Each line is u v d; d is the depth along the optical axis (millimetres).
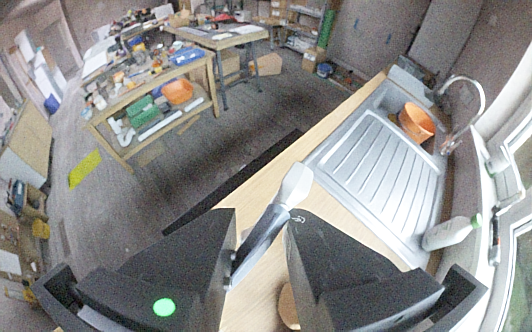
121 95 892
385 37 1827
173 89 1609
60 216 964
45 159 1069
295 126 1789
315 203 398
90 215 1068
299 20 2673
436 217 373
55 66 1828
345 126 547
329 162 470
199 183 1374
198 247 60
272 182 422
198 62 1185
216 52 1382
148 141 1308
